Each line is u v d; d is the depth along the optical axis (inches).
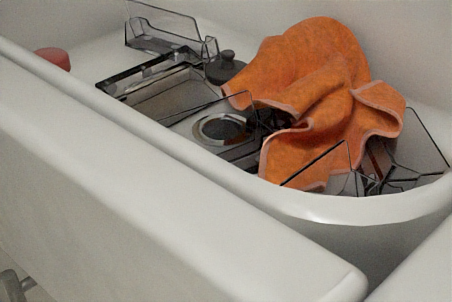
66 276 11.69
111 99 10.29
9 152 10.32
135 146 9.07
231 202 7.98
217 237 7.44
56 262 11.71
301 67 18.80
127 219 8.09
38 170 9.69
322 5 20.15
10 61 11.49
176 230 7.59
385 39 19.04
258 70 17.28
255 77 17.23
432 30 17.70
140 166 8.65
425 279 6.85
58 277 12.17
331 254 7.23
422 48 18.24
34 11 20.80
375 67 19.87
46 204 10.29
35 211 10.98
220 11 23.96
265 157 16.09
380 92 17.31
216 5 23.95
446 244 7.31
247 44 23.25
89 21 22.74
